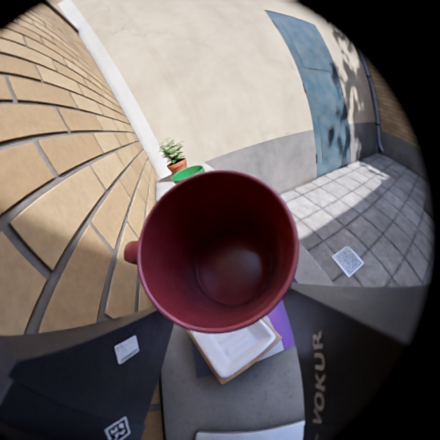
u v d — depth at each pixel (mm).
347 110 715
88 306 158
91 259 199
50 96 177
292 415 71
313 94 756
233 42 580
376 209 614
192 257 157
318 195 1147
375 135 730
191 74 804
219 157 1217
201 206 114
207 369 186
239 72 767
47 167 163
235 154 1202
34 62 113
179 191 93
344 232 756
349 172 1081
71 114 247
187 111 990
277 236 85
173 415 140
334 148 1073
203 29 517
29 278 102
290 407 84
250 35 495
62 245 156
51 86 179
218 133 1098
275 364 147
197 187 94
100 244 232
